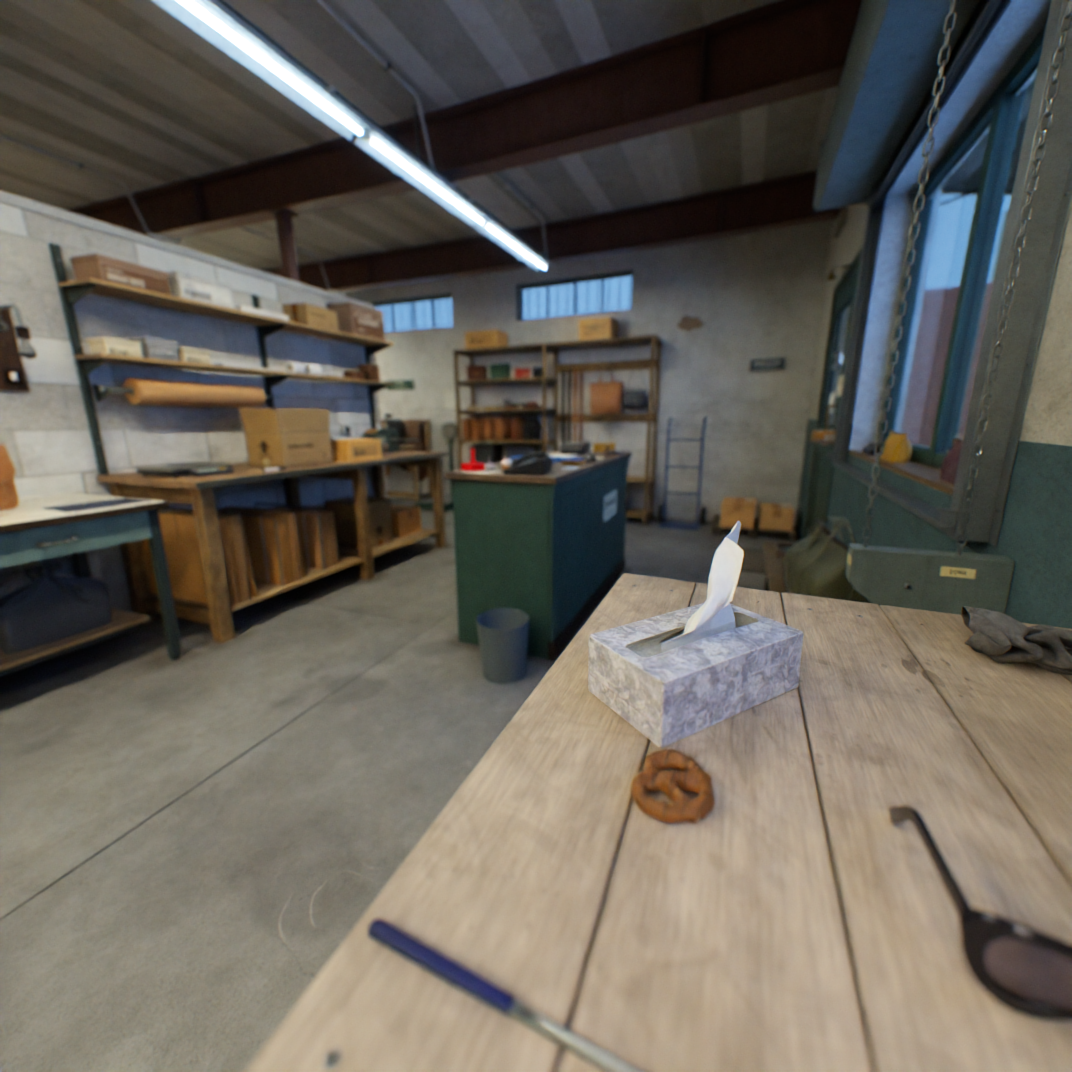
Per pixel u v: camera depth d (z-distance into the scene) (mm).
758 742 507
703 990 296
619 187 4047
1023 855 386
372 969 308
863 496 2406
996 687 612
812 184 3952
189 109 3071
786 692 596
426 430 6519
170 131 3308
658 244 4437
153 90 2907
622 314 5414
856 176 2385
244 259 5866
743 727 530
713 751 493
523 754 490
